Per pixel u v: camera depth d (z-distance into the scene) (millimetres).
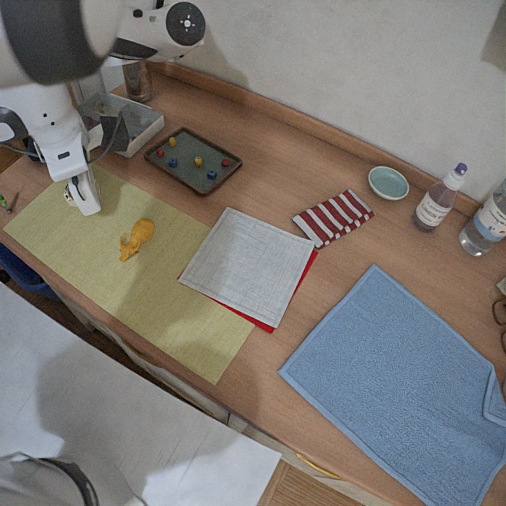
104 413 479
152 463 449
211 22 799
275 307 622
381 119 764
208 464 455
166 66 949
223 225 706
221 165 787
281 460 1250
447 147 717
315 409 537
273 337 596
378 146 823
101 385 499
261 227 709
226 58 864
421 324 620
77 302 605
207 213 721
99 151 797
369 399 545
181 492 432
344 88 758
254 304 622
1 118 458
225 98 932
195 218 713
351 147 833
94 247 661
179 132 833
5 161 1670
